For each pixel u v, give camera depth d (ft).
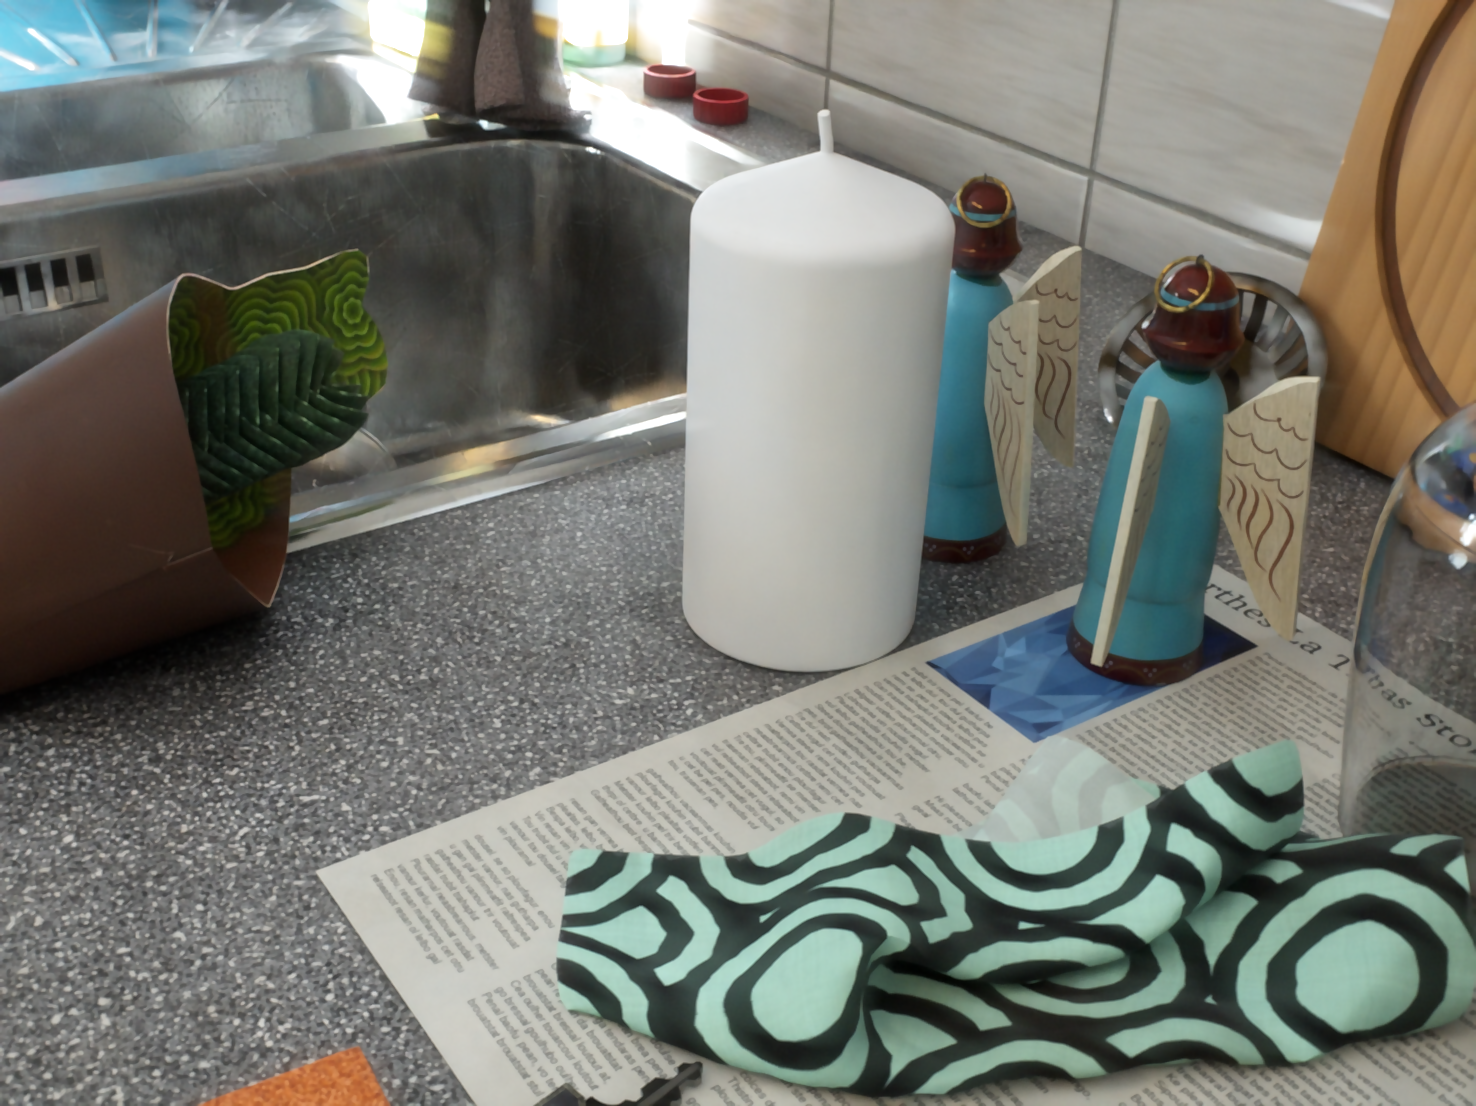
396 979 1.216
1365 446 1.942
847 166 1.431
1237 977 1.224
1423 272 1.863
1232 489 1.487
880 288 1.387
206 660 1.564
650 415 2.021
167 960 1.230
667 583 1.704
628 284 2.988
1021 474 1.630
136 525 1.418
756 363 1.428
